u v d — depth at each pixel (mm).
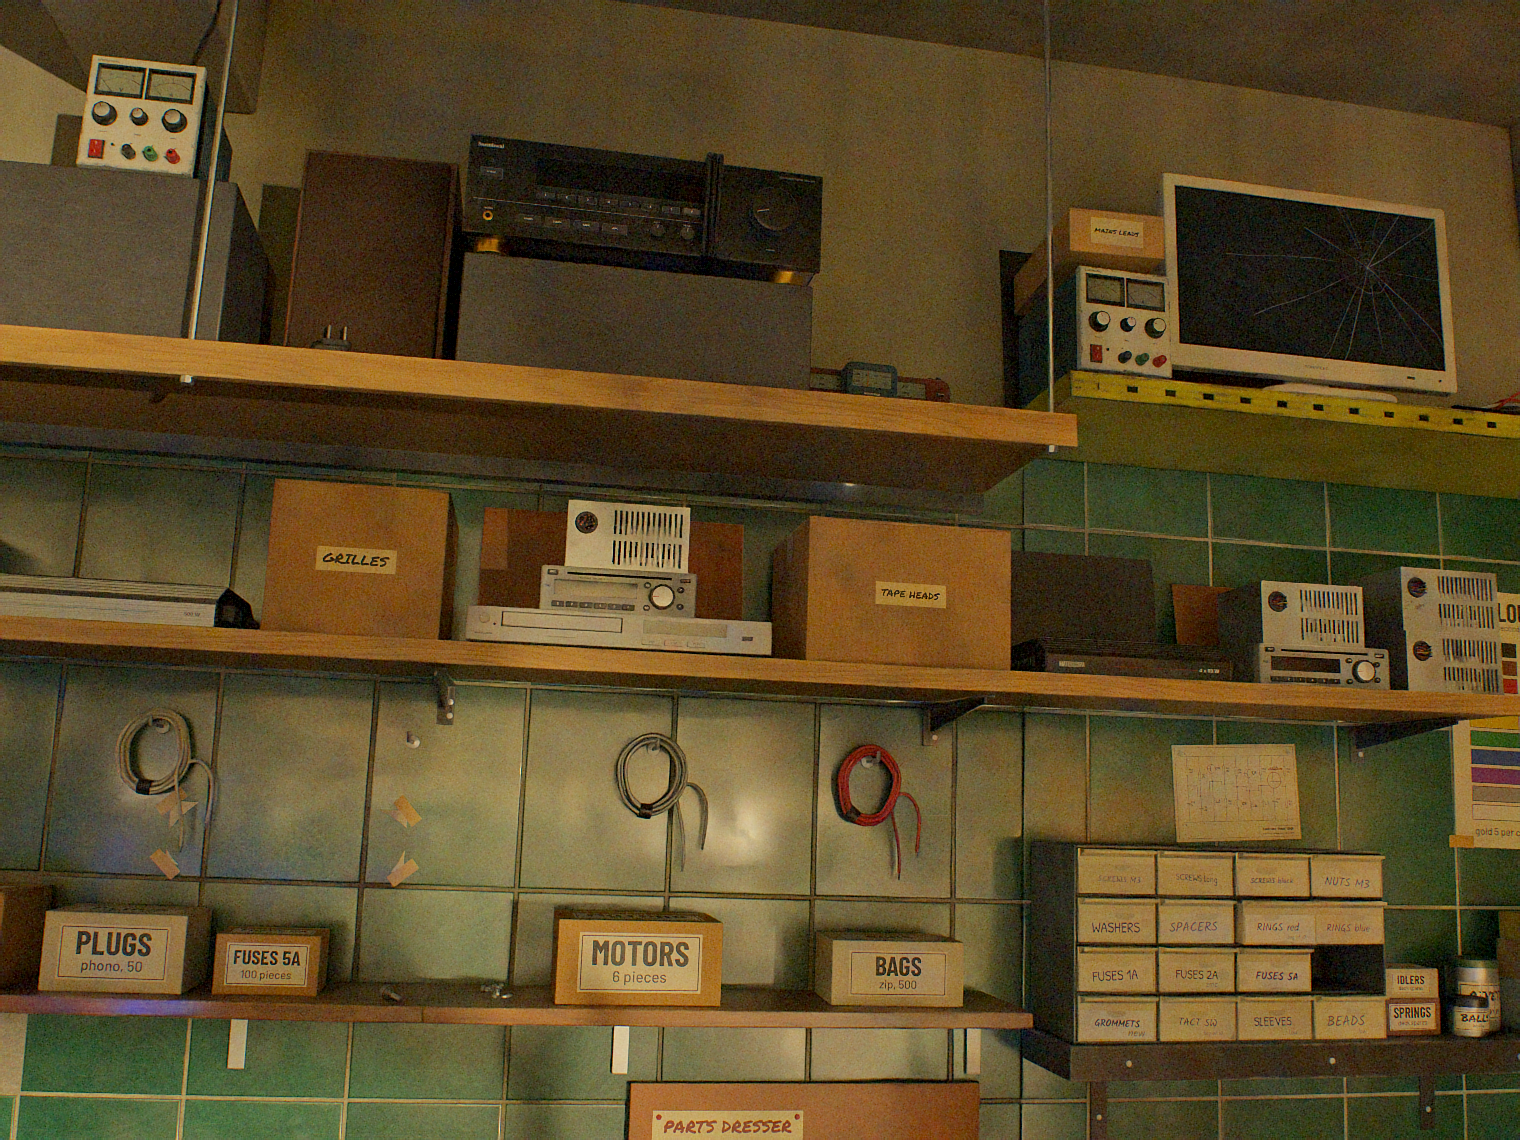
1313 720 2004
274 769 1742
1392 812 2001
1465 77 2114
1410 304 1886
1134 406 1730
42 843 1678
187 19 1645
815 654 1618
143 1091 1648
